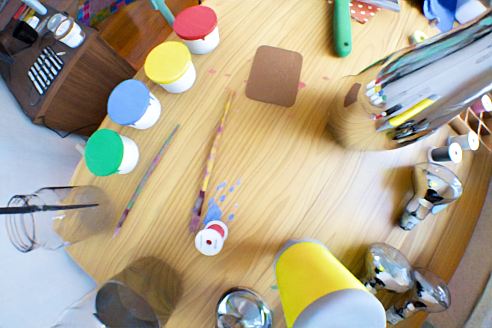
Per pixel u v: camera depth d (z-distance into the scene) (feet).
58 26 1.360
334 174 0.812
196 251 0.780
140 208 0.799
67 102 1.813
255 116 0.838
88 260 0.769
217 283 0.765
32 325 0.394
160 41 3.515
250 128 0.833
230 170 0.815
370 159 0.818
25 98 1.530
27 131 1.430
